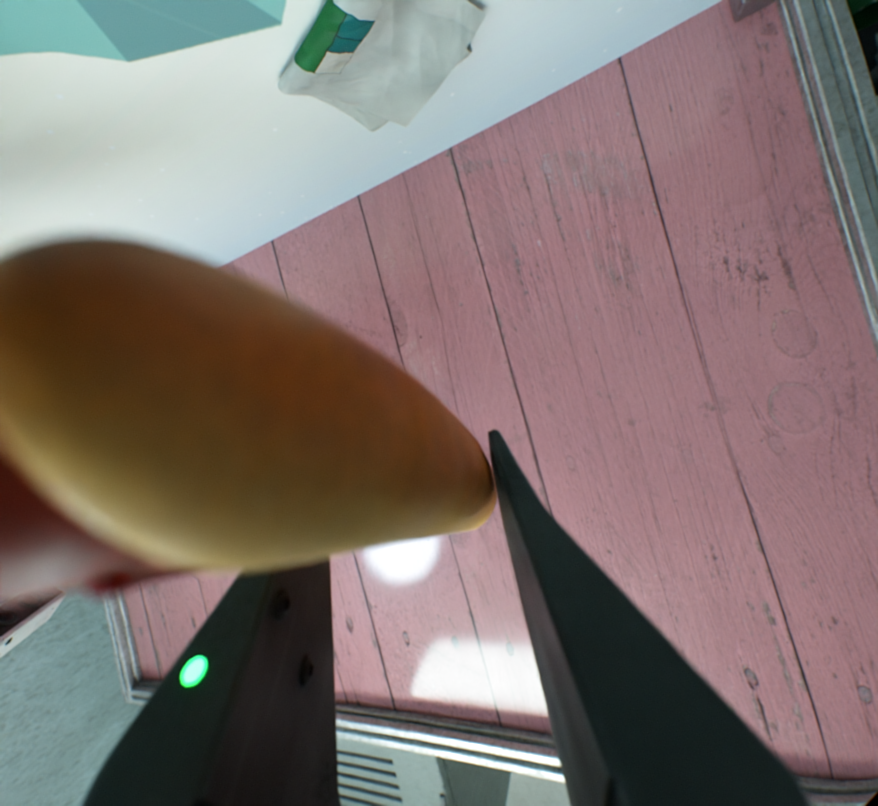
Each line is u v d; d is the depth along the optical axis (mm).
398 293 569
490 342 521
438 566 583
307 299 636
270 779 78
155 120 354
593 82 447
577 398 484
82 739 942
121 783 65
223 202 508
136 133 363
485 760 548
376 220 573
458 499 71
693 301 428
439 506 62
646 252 441
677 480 449
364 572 639
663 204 431
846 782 412
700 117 412
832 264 383
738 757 54
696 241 422
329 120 410
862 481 389
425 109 433
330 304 618
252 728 74
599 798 64
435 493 57
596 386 474
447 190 526
